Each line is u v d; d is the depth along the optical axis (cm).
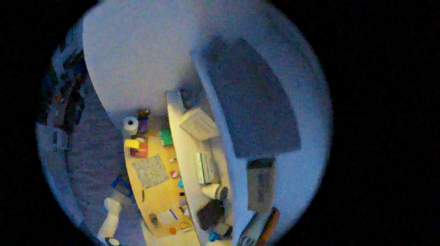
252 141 18.6
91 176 90.0
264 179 18.2
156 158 86.9
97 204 71.2
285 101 10.8
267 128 15.2
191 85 62.5
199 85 64.2
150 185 73.8
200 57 34.7
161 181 80.6
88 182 81.0
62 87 52.4
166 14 15.4
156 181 78.3
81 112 107.8
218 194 38.5
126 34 18.2
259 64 14.3
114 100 53.6
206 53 36.8
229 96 24.0
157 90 59.3
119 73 35.0
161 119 104.7
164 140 86.7
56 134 39.8
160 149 92.7
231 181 21.3
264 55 26.3
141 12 11.8
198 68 30.8
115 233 51.7
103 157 117.0
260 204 16.1
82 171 81.2
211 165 51.9
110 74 32.7
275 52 20.2
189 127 51.9
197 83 61.4
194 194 46.2
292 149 9.5
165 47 30.1
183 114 61.9
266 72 13.4
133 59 30.9
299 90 15.5
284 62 18.2
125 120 63.1
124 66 32.4
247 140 19.8
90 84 129.5
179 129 56.5
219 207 47.8
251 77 17.2
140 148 78.3
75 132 92.7
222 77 25.2
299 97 16.3
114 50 22.2
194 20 19.3
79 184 65.2
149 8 11.2
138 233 80.1
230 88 23.3
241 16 13.9
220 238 36.6
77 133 95.4
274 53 20.9
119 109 67.1
